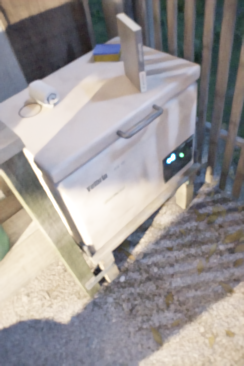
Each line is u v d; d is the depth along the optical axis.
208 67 1.095
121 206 1.049
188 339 1.112
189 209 1.474
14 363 1.142
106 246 1.100
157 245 1.374
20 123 0.882
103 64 1.035
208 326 1.130
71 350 1.144
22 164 0.658
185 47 1.112
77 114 0.871
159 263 1.317
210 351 1.077
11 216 1.180
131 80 0.930
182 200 1.437
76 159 0.769
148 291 1.246
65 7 1.090
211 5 0.936
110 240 1.114
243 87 1.035
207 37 1.018
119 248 1.386
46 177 0.773
